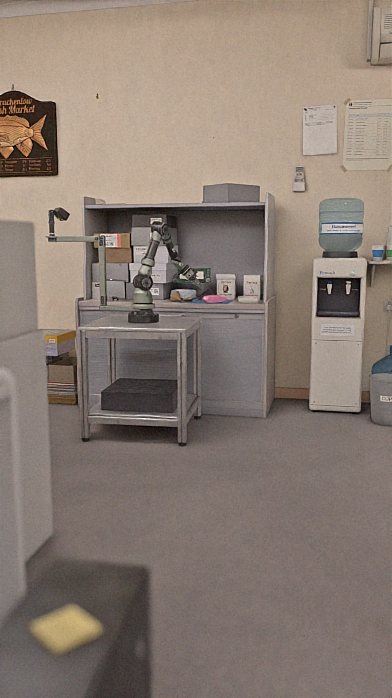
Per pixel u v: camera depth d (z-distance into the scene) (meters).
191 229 4.233
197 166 4.189
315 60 3.928
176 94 4.146
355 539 2.216
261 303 3.773
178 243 4.267
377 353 4.121
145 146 4.244
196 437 3.404
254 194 3.903
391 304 4.045
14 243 1.944
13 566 1.501
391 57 3.723
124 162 4.293
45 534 2.185
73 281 4.507
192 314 3.814
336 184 4.015
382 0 3.795
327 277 3.769
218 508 2.480
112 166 4.315
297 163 4.047
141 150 4.254
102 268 3.406
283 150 4.053
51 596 1.089
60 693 0.853
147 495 2.611
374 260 3.838
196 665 1.551
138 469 2.916
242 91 4.052
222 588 1.900
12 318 1.947
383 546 2.164
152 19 4.106
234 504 2.519
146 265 3.401
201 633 1.679
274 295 4.127
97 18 4.182
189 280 3.715
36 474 2.102
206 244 4.226
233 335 3.784
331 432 3.492
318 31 3.899
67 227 4.454
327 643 1.636
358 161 3.961
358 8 3.830
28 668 0.903
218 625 1.714
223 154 4.140
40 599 1.080
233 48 4.024
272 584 1.922
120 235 4.002
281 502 2.537
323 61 3.919
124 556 2.097
